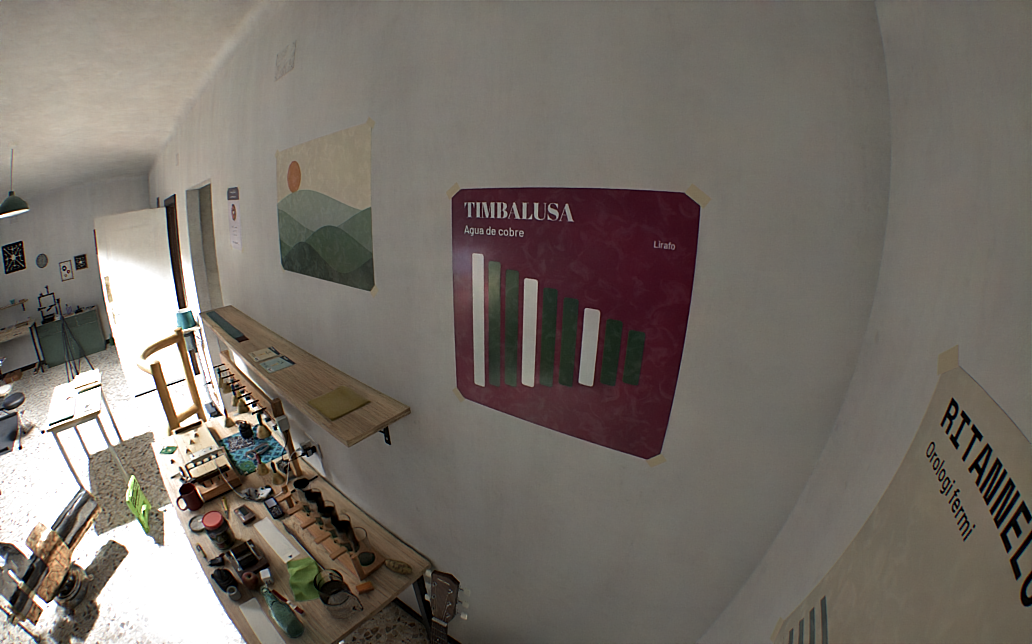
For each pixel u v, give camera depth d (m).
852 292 0.357
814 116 0.333
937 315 0.186
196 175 1.846
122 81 1.089
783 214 0.393
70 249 3.286
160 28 0.814
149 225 2.836
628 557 0.651
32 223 2.553
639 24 0.422
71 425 1.338
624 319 0.555
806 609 0.243
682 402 0.530
